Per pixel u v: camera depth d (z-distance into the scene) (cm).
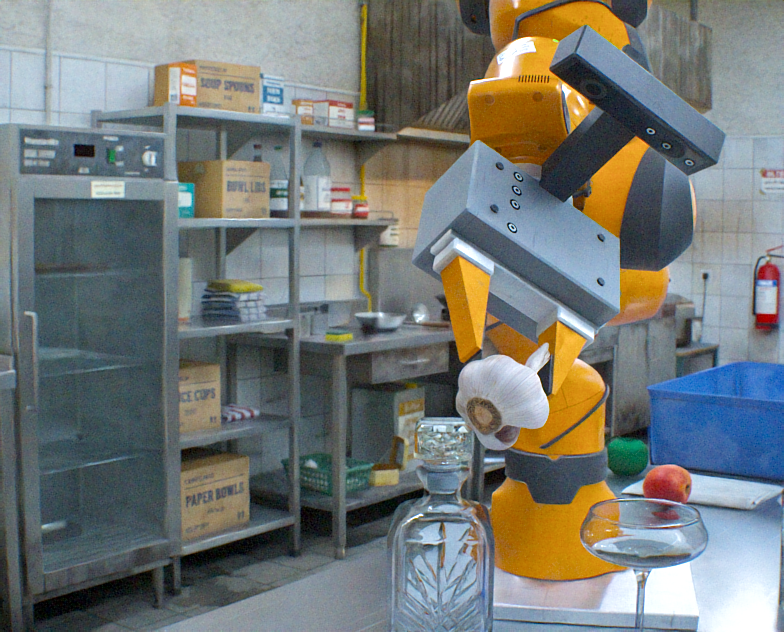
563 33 99.2
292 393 410.4
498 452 518.0
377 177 515.2
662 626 113.8
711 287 710.1
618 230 87.4
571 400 125.0
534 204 73.7
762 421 181.1
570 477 125.2
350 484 432.4
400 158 528.2
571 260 72.7
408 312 528.2
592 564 126.4
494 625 115.7
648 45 558.2
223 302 404.7
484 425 65.5
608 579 125.4
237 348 449.6
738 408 183.4
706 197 708.2
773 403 179.5
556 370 68.9
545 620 116.2
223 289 403.3
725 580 129.8
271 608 120.1
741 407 183.0
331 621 116.5
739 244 696.8
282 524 408.8
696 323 676.7
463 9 119.8
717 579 130.2
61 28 371.3
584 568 125.8
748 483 177.6
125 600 361.4
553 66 69.5
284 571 397.8
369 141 496.6
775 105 676.1
